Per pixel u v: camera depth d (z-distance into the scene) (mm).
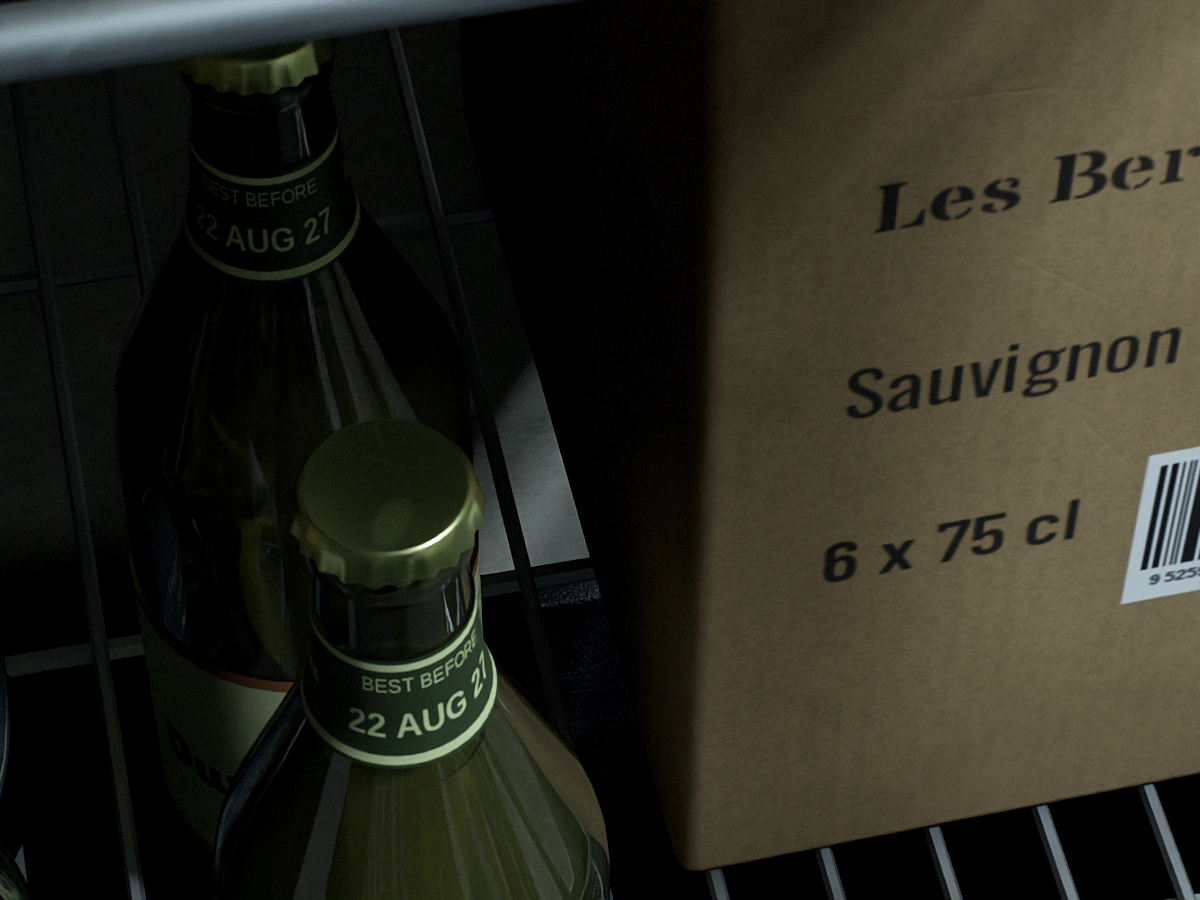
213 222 646
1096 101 632
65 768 1210
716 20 597
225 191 638
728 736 761
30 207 933
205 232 650
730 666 741
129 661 1186
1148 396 703
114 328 1163
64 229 1123
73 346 1166
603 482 811
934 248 653
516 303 1196
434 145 1129
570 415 846
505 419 1242
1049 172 644
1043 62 621
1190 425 713
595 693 1241
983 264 660
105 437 1204
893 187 637
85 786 1219
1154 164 649
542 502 1282
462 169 1140
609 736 1261
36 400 1182
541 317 867
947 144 632
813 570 722
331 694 579
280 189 636
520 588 857
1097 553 740
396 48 971
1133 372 696
